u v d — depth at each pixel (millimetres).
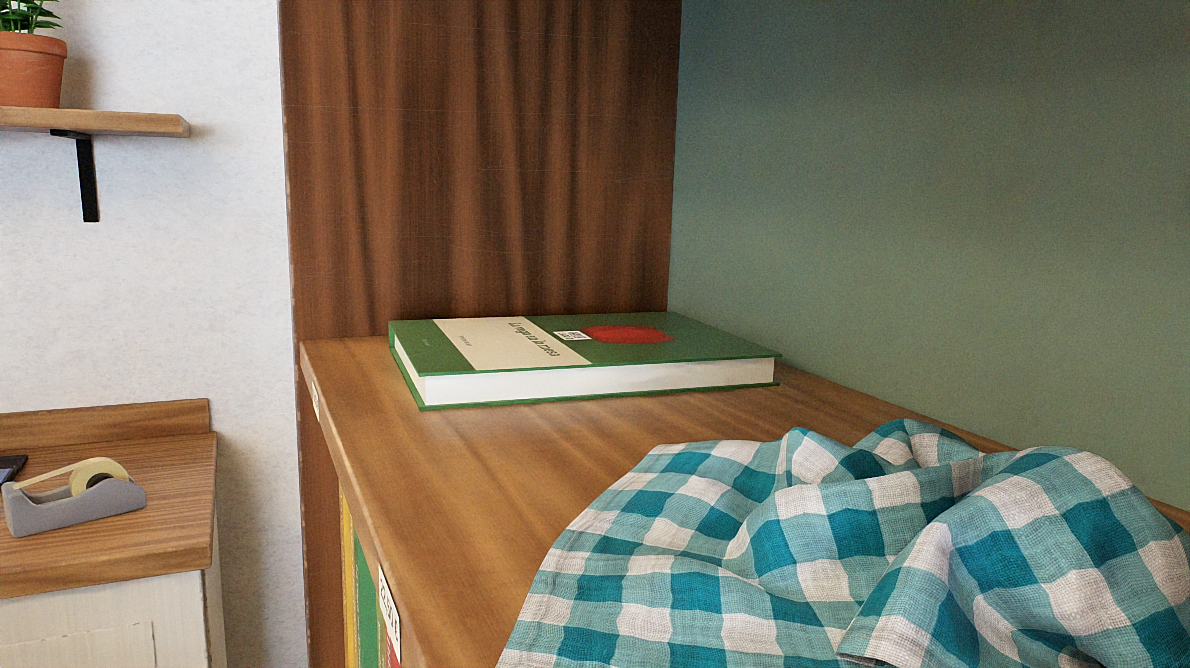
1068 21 390
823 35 551
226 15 1299
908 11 481
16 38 1050
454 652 234
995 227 434
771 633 242
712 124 684
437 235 673
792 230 593
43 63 1082
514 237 699
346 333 659
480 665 228
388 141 643
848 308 543
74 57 1232
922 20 472
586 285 734
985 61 434
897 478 270
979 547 228
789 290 600
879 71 505
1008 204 426
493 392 483
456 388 475
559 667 226
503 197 688
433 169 661
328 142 625
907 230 491
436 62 645
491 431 433
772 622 247
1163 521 232
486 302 700
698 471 340
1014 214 423
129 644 996
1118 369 377
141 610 997
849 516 270
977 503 230
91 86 1247
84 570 945
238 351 1406
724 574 264
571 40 684
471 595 266
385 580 283
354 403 478
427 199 663
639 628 246
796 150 584
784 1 587
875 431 333
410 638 243
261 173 1364
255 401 1433
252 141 1350
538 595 264
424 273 675
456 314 692
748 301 649
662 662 230
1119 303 375
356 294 656
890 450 320
